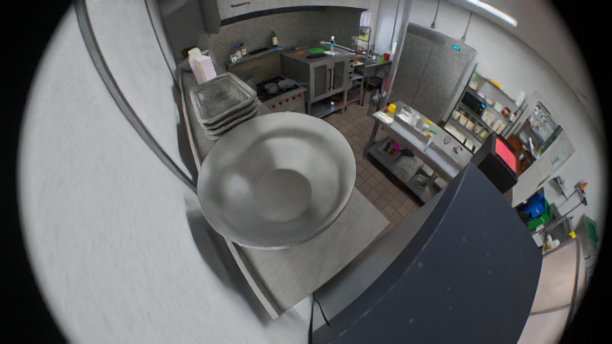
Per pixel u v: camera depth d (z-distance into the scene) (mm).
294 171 393
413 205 2248
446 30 1881
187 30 1286
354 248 312
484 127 2360
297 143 387
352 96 3852
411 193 2360
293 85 2344
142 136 197
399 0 2121
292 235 276
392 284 302
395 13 2439
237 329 156
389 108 2049
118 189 104
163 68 547
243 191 348
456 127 2990
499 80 1575
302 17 2105
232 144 337
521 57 899
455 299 250
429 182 2173
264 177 385
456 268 294
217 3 769
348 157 293
